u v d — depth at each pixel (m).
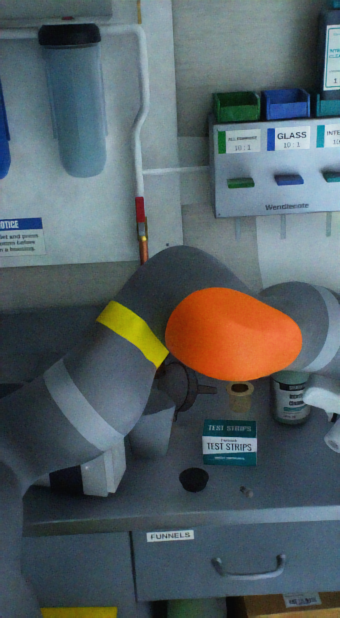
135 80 1.639
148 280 0.947
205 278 0.902
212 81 1.663
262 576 1.368
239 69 1.653
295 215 1.803
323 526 1.379
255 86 1.670
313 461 1.465
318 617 1.808
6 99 1.650
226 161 1.607
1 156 1.591
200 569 1.416
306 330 0.973
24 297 1.877
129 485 1.424
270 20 1.613
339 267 1.866
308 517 1.357
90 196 1.750
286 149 1.599
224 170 1.615
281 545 1.396
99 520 1.346
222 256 1.845
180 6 1.596
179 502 1.372
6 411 0.934
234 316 0.868
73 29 1.464
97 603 1.444
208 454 1.458
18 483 0.969
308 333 0.979
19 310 1.887
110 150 1.704
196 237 1.821
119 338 0.929
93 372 0.903
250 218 1.804
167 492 1.399
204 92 1.672
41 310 1.880
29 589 1.015
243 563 1.413
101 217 1.773
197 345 0.871
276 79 1.665
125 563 1.404
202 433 1.452
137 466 1.476
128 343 0.931
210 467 1.461
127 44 1.607
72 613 1.239
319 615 1.806
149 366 0.958
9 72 1.626
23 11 1.572
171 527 1.358
